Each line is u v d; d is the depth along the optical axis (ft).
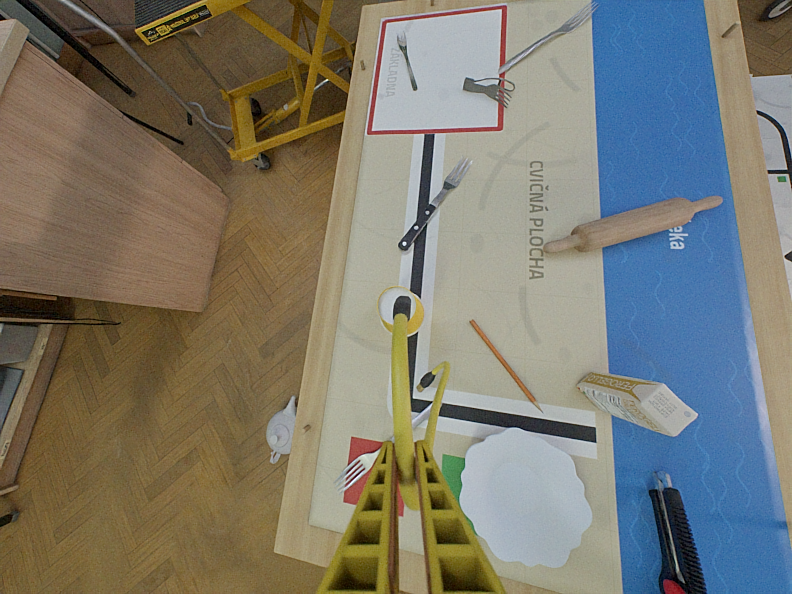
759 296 1.100
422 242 1.392
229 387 3.741
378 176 1.517
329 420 1.277
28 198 2.242
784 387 1.026
